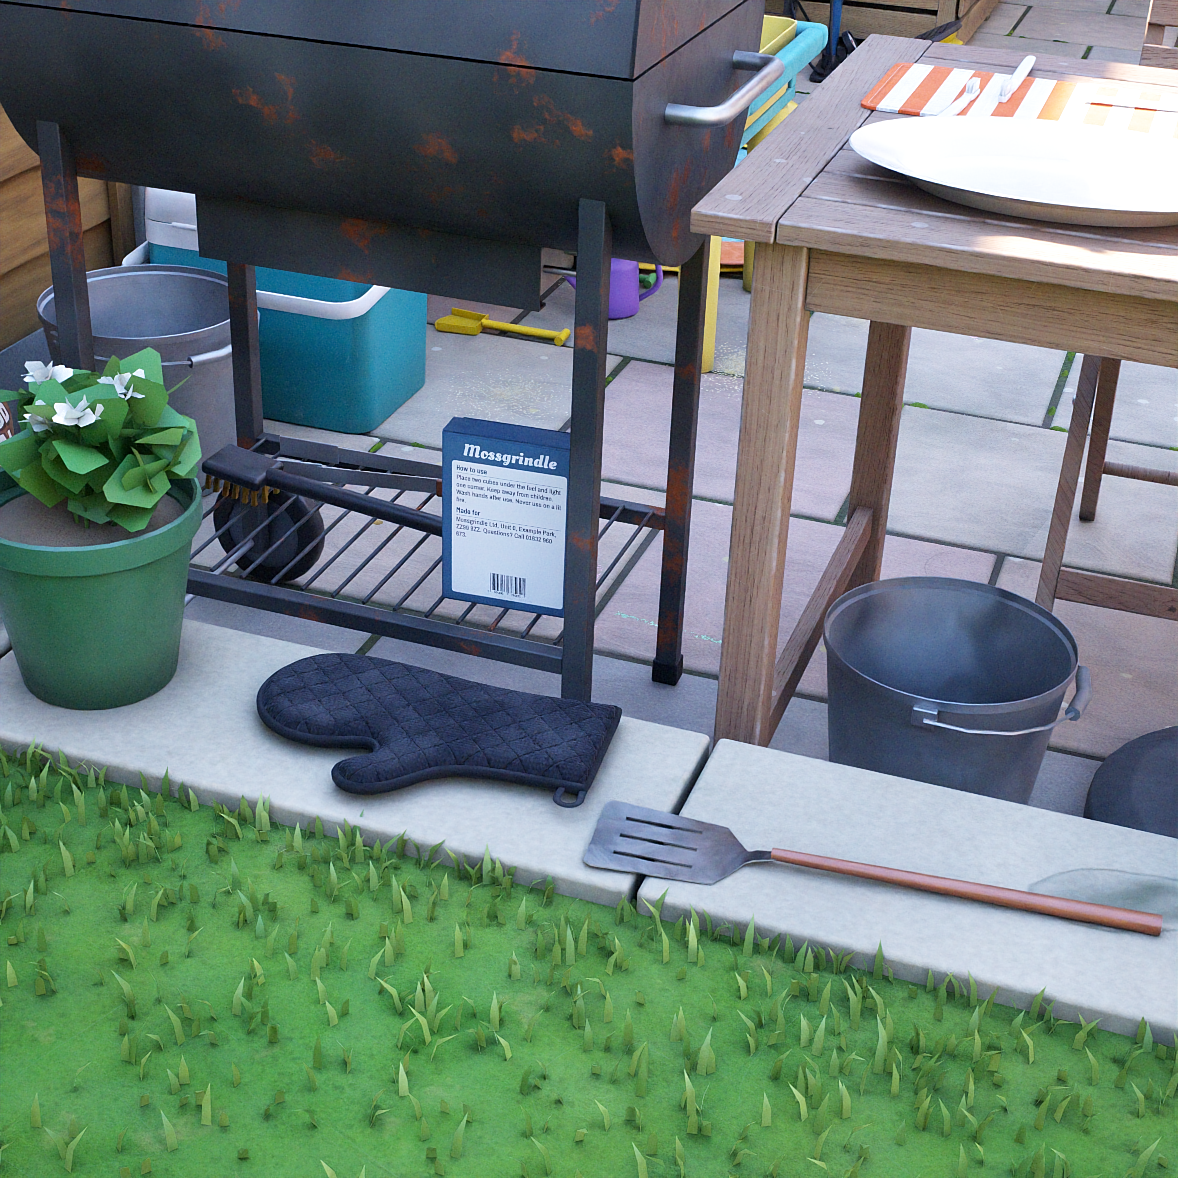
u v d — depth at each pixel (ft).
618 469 9.052
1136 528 8.720
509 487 6.114
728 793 4.910
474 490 6.154
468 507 6.190
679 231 5.760
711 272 9.865
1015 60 6.569
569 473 5.769
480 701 5.083
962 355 10.529
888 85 6.137
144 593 4.968
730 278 11.499
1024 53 6.668
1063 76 6.395
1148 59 7.519
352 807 4.791
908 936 4.430
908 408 9.836
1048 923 4.493
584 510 5.810
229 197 6.040
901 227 4.881
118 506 4.931
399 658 7.453
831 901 4.534
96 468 4.888
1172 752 6.733
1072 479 7.556
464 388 9.833
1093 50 17.261
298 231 6.126
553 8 5.032
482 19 5.104
